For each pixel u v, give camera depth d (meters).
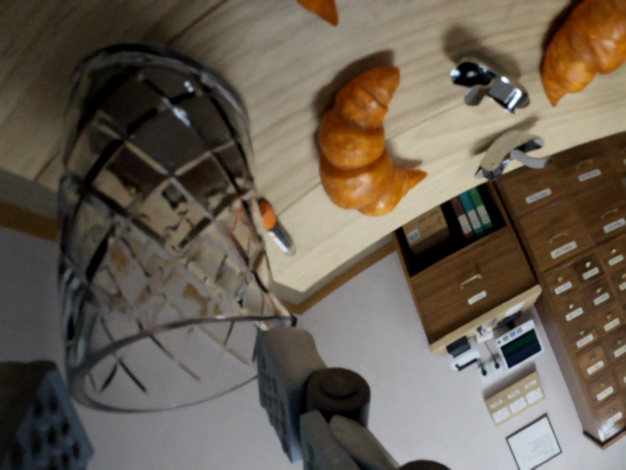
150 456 0.535
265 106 0.122
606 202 1.596
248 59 0.095
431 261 1.854
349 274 1.828
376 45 0.134
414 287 1.426
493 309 1.419
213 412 0.839
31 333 0.304
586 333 1.544
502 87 0.194
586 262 1.566
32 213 0.321
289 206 0.206
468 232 1.554
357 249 0.334
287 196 0.195
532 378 1.821
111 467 0.419
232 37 0.082
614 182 1.609
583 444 1.871
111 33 0.050
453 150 0.272
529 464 1.837
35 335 0.312
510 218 1.566
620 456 1.882
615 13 0.144
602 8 0.144
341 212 0.258
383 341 1.827
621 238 1.590
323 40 0.112
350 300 1.826
